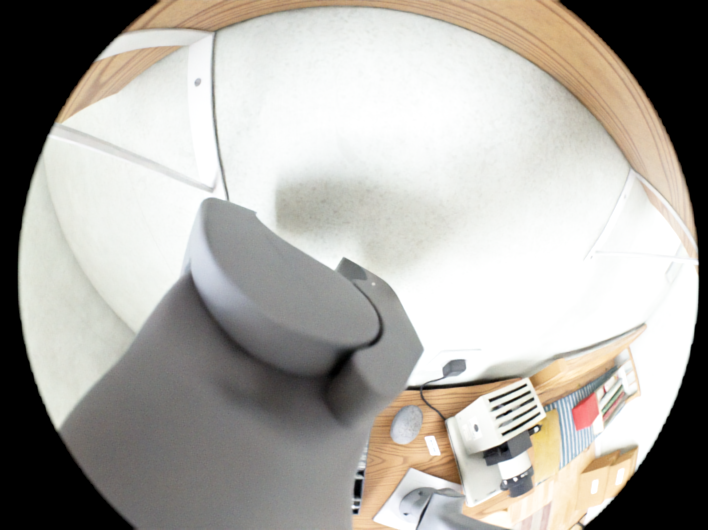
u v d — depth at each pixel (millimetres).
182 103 80
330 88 91
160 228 162
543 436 465
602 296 223
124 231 160
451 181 132
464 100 89
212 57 60
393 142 116
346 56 76
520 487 166
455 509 164
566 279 195
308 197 147
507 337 305
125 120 66
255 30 53
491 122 96
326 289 54
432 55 70
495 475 250
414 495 265
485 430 282
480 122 98
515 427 326
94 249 180
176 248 184
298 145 119
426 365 382
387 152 122
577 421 508
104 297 324
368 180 137
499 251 174
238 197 145
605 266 170
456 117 99
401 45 68
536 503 407
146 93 59
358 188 142
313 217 160
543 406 679
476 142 109
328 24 58
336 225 165
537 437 473
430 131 108
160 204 142
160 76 54
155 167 69
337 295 55
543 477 327
